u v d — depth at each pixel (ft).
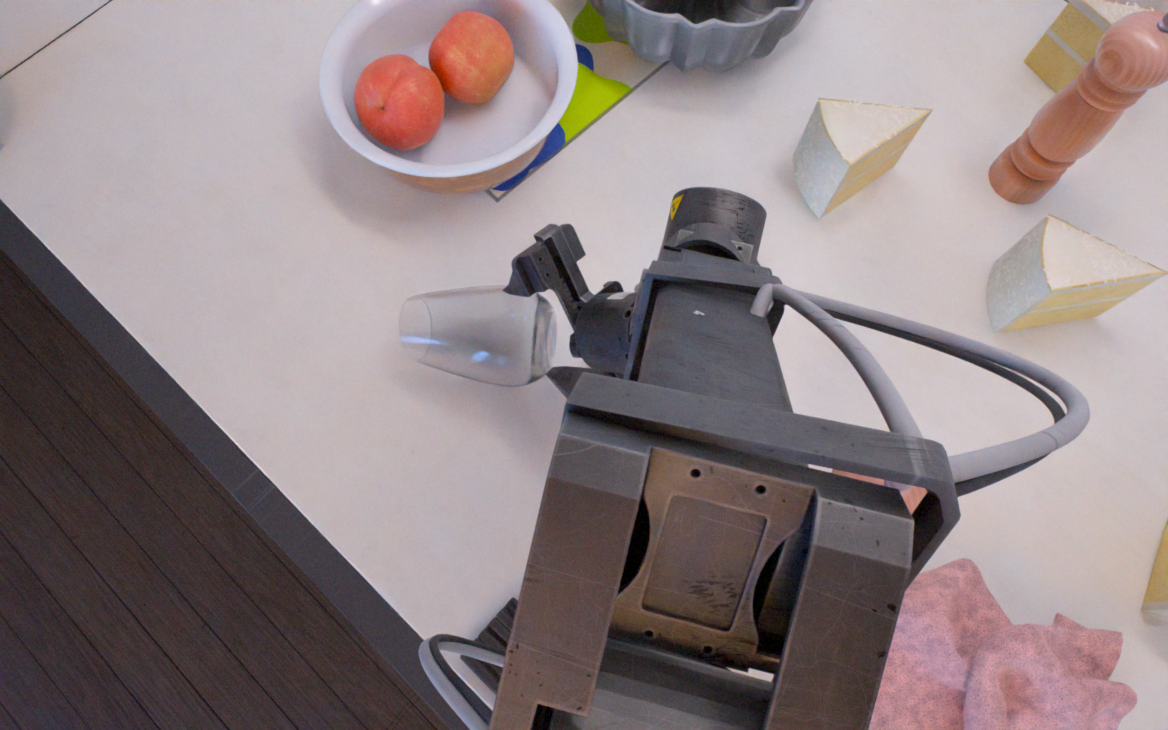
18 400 4.936
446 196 2.365
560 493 0.561
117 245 2.319
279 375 2.165
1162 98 2.464
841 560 0.541
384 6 2.335
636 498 0.555
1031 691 1.743
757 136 2.430
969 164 2.384
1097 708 1.718
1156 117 2.438
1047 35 2.398
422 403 2.130
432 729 4.228
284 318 2.227
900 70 2.516
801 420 0.605
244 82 2.530
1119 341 2.170
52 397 4.941
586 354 1.711
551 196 2.360
